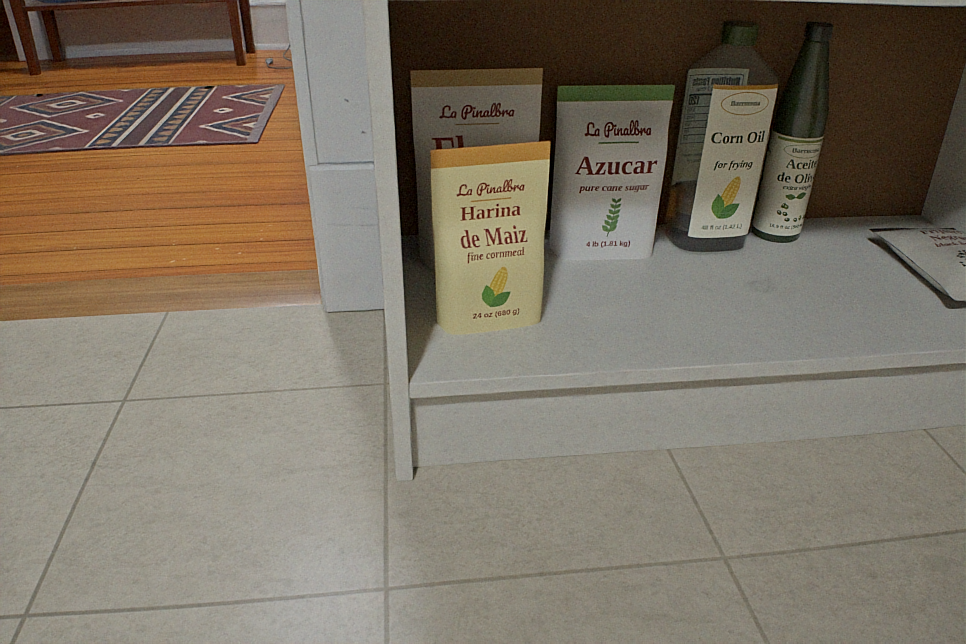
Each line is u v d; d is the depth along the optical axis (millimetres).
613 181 869
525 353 734
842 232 1001
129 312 1039
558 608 618
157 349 958
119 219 1332
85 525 693
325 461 773
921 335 770
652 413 764
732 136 854
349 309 1041
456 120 846
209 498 726
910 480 752
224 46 2709
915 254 877
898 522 702
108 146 1691
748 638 593
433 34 860
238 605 618
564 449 776
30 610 608
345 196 954
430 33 859
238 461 773
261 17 2678
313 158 930
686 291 850
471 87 831
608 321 790
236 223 1318
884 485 746
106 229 1293
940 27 921
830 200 1034
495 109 845
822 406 787
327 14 850
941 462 776
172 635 592
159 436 807
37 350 955
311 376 907
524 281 751
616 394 746
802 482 751
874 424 810
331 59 876
